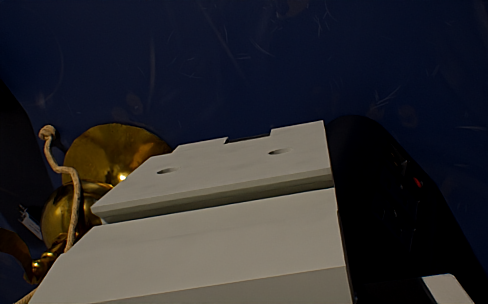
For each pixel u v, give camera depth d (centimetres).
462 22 35.5
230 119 42.4
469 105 37.0
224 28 40.2
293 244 6.9
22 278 53.7
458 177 38.7
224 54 40.8
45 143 47.9
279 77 40.1
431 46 36.5
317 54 38.7
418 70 37.2
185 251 7.2
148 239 7.9
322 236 6.9
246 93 41.3
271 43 39.5
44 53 45.2
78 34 43.8
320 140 10.8
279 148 10.8
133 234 8.3
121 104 44.7
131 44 42.8
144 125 44.8
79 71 44.8
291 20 38.6
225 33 40.3
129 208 9.1
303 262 6.5
